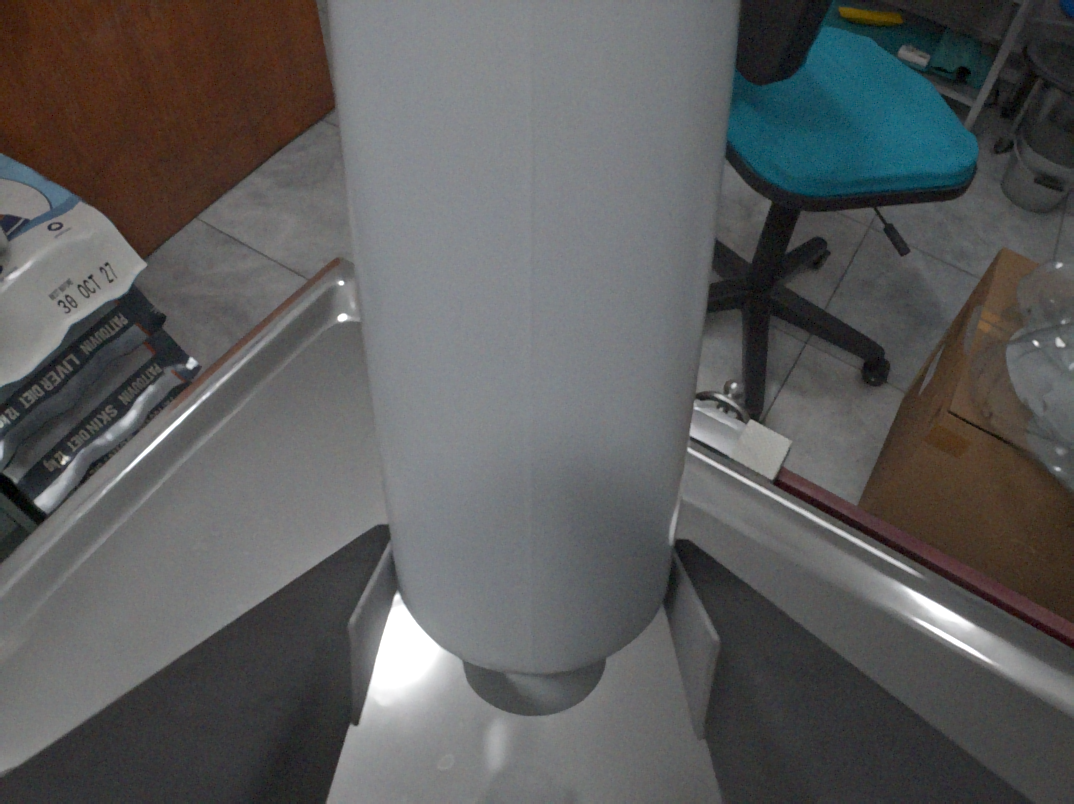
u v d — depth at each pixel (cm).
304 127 207.0
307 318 40.5
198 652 8.8
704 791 28.3
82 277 111.1
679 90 7.5
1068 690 30.2
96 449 127.8
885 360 161.0
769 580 33.5
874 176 110.4
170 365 138.1
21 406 115.4
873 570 33.0
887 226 122.0
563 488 9.7
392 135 7.7
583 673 13.7
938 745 7.7
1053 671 30.4
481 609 11.0
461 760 28.7
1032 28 214.9
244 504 34.6
